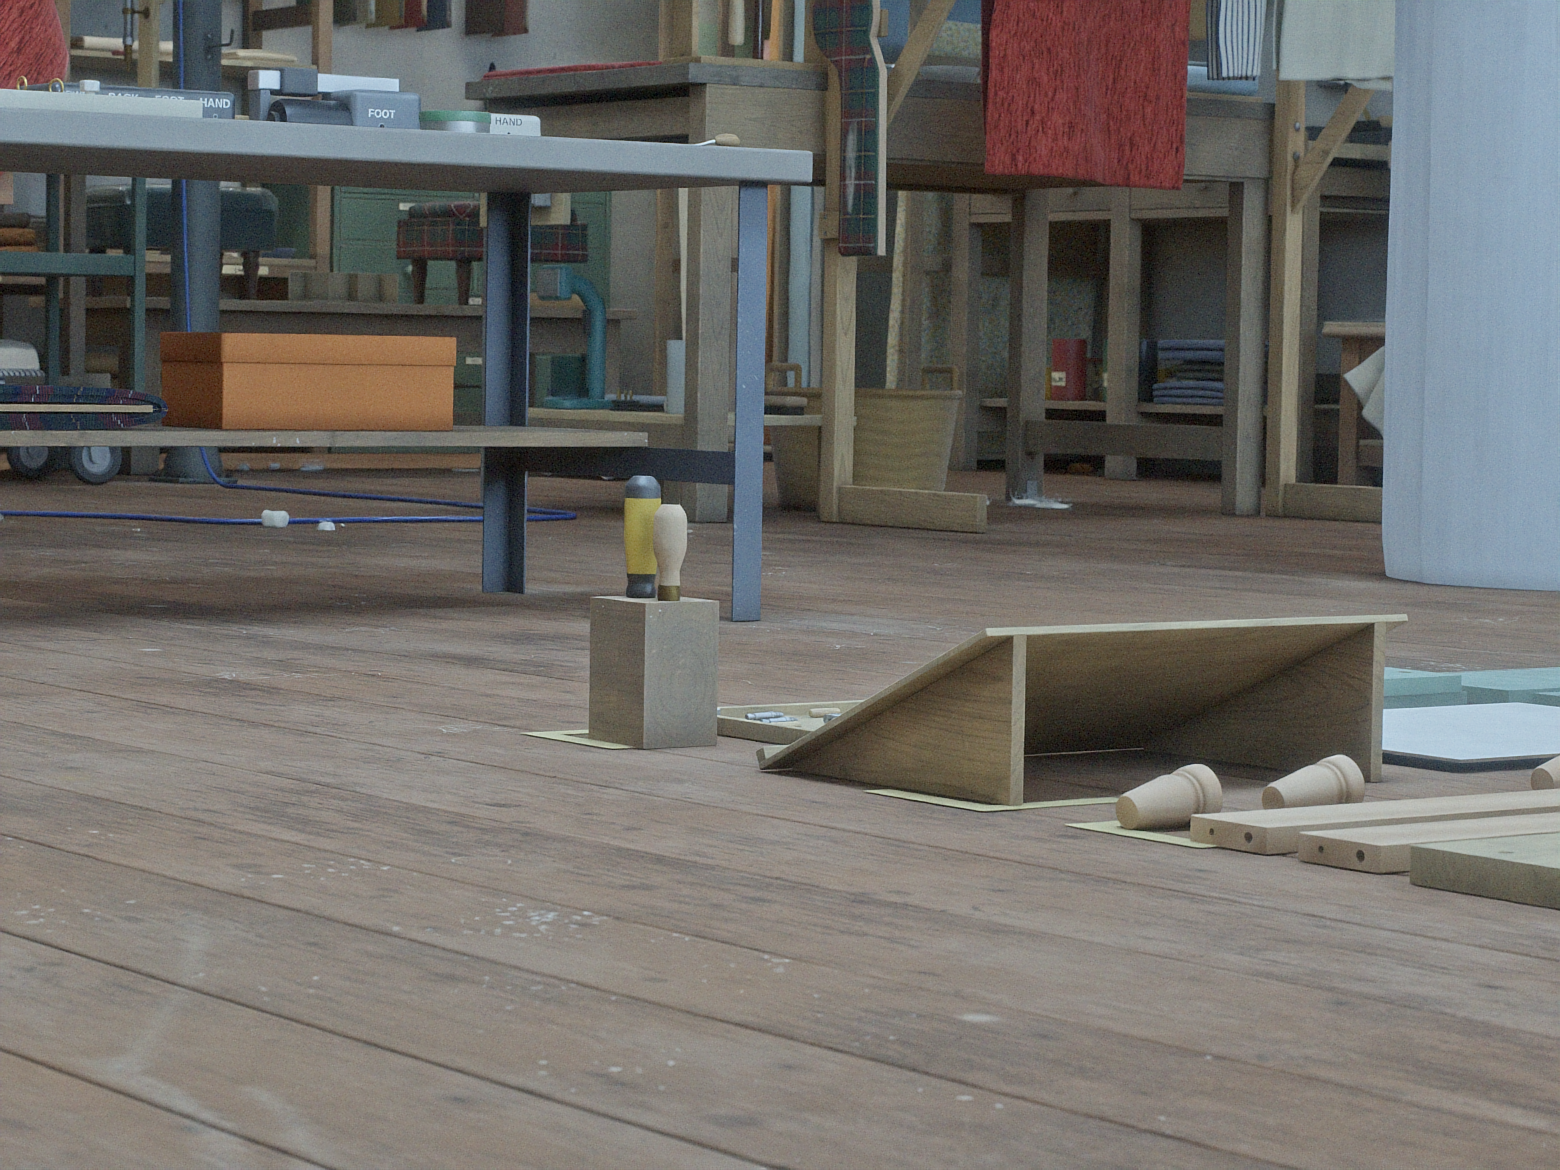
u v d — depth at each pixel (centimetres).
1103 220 1087.1
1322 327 1067.5
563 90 762.9
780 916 226.4
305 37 1187.0
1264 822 260.7
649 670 318.9
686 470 484.2
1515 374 565.1
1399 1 590.4
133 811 271.2
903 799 287.2
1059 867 250.2
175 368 477.5
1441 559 574.9
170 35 1160.9
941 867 249.5
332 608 481.9
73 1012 190.0
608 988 199.8
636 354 1263.3
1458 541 572.0
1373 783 303.4
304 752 312.3
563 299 784.0
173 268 889.6
